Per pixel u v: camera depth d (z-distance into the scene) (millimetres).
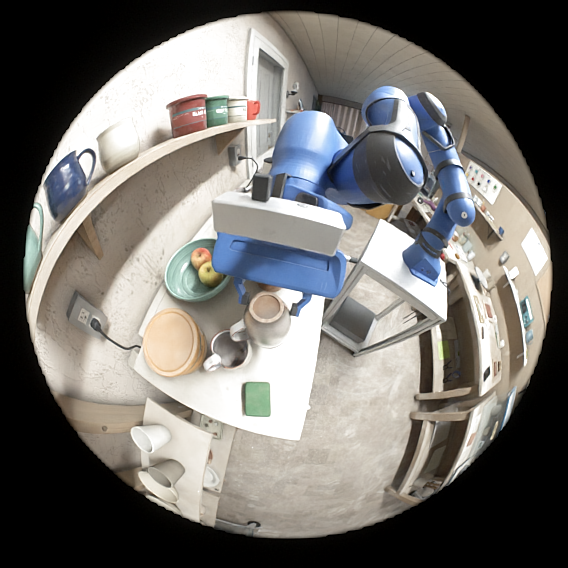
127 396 257
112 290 270
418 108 149
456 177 232
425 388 945
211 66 189
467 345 821
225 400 306
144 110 142
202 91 274
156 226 410
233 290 489
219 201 92
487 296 657
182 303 446
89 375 128
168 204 434
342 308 1178
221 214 98
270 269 224
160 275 477
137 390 318
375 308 1462
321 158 169
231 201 93
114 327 272
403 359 1153
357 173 150
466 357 774
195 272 503
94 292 203
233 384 334
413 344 1233
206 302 457
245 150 825
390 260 566
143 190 306
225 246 218
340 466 597
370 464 559
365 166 131
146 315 402
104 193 100
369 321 1122
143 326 379
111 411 131
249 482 474
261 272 225
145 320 392
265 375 356
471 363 673
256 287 501
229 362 346
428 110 130
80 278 154
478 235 858
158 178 345
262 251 221
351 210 2460
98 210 176
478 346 457
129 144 115
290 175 167
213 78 257
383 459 566
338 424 856
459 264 827
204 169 553
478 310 573
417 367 1090
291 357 388
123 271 307
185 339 317
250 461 628
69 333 98
